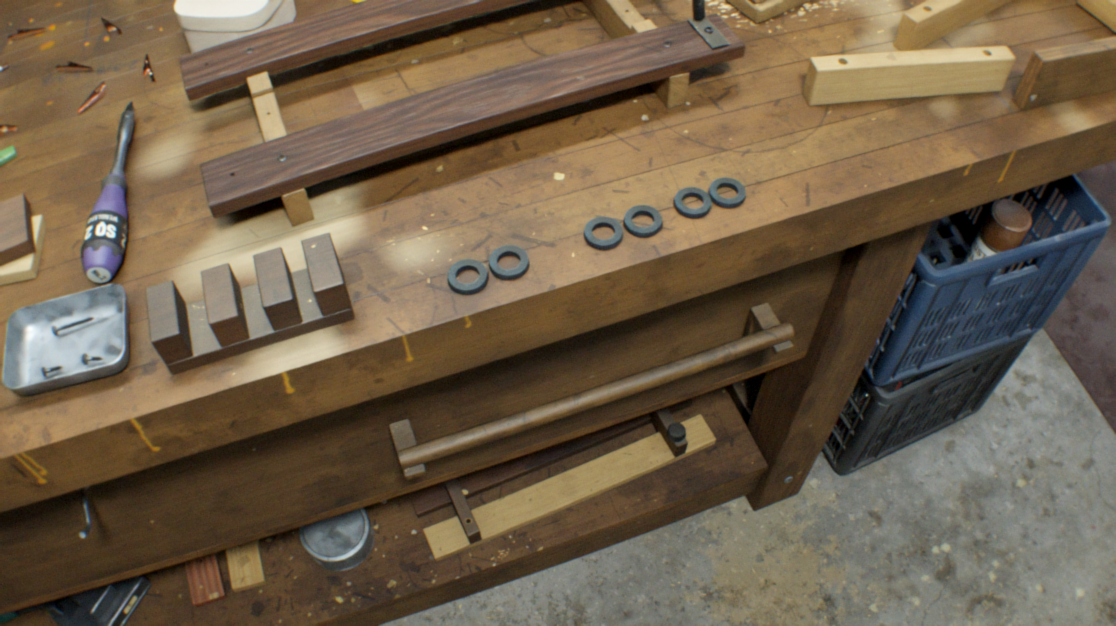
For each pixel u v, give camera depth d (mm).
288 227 688
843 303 990
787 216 696
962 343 1278
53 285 655
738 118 763
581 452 1362
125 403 593
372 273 661
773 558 1426
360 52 817
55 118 773
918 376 1618
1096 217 1150
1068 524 1445
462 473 1020
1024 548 1422
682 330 948
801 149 741
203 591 1202
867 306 1017
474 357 685
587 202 703
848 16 857
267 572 1239
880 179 722
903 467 1521
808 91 769
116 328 629
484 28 837
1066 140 770
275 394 627
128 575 931
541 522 1294
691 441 1357
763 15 837
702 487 1327
